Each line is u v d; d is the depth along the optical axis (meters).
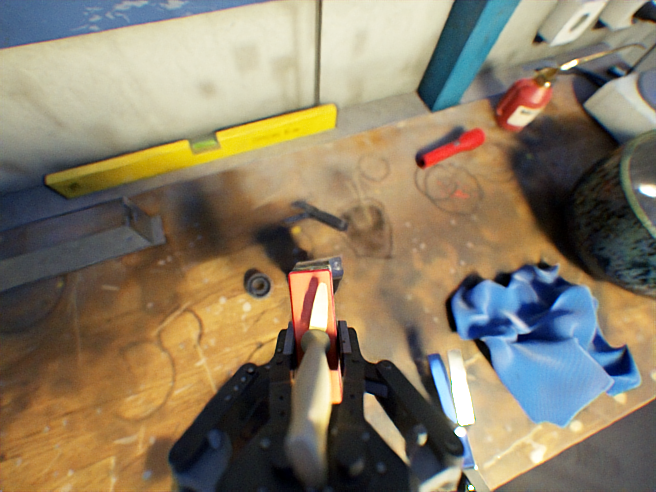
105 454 0.381
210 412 0.130
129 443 0.386
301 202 0.532
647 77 0.593
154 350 0.432
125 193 0.533
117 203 0.524
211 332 0.445
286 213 0.531
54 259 0.474
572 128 0.645
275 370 0.154
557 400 0.425
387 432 0.403
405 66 0.596
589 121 0.656
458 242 0.523
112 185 0.533
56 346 0.428
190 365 0.426
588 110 0.655
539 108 0.575
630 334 0.471
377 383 0.154
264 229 0.517
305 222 0.525
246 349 0.438
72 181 0.492
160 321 0.448
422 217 0.540
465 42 0.505
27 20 0.314
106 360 0.424
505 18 0.483
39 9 0.310
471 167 0.590
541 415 0.418
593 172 0.460
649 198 0.540
